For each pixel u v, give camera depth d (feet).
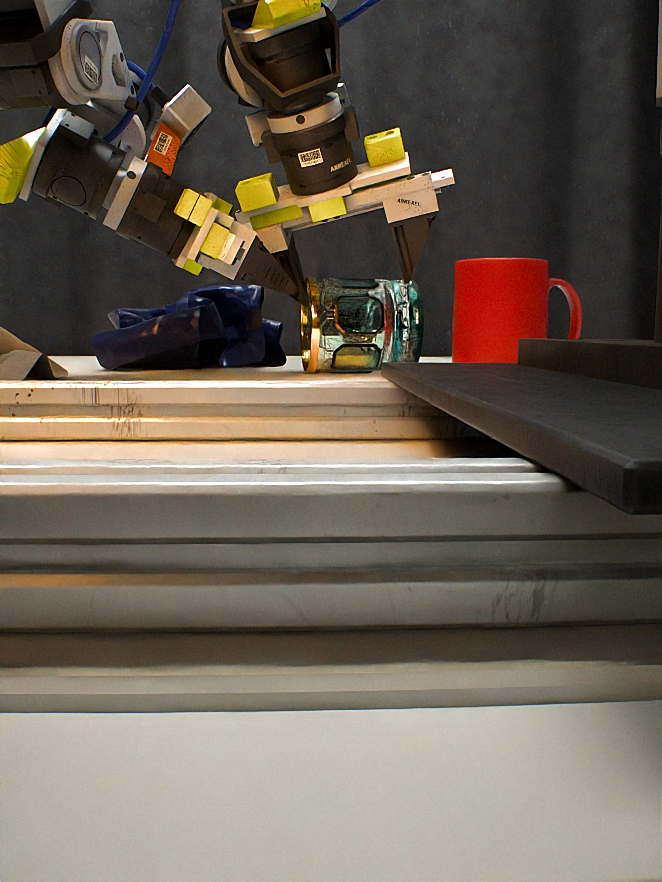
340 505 0.313
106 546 0.323
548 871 0.193
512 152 3.450
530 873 0.192
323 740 0.258
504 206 3.488
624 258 3.517
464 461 0.367
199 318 2.243
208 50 3.321
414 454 0.791
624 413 0.403
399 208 1.984
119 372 2.206
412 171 3.495
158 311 2.565
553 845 0.203
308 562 0.328
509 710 0.278
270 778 0.235
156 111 3.426
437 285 3.594
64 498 0.307
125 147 1.980
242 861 0.197
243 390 0.867
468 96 3.439
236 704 0.282
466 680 0.288
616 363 0.647
